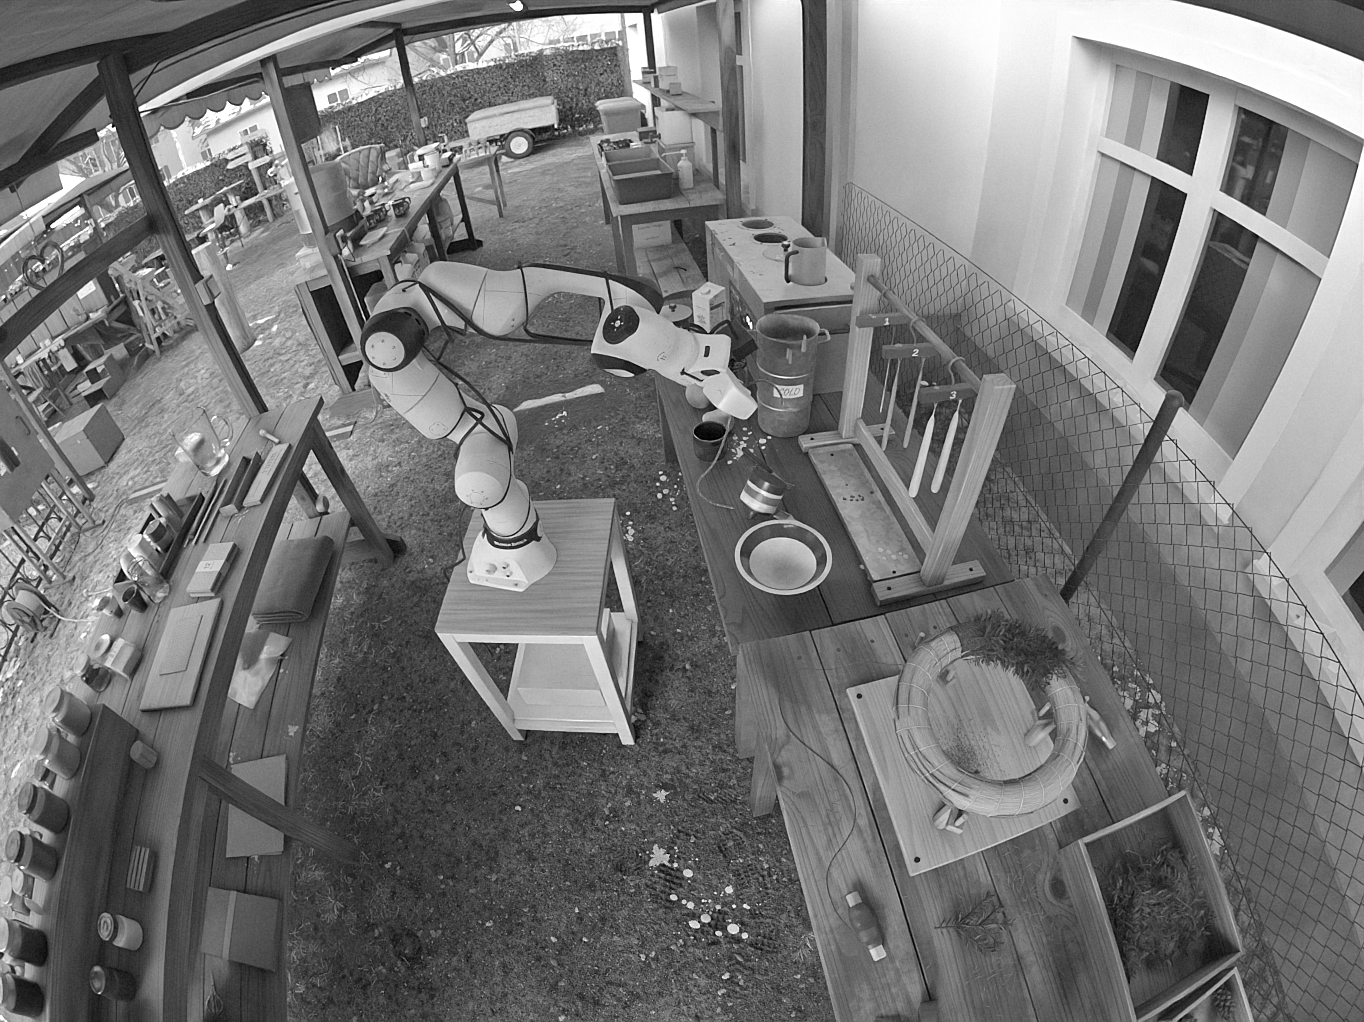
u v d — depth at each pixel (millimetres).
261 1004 934
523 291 891
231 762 1400
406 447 2849
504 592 1339
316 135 2902
